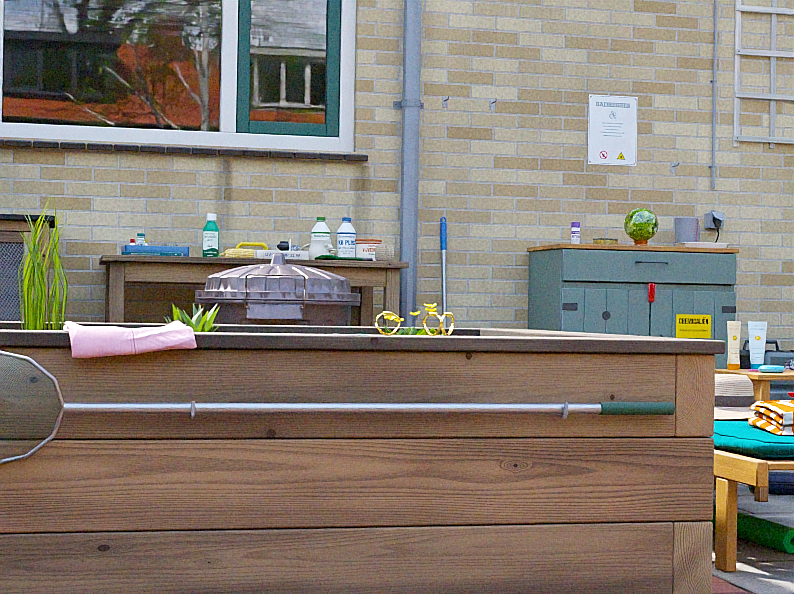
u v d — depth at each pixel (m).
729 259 6.224
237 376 2.801
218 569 2.790
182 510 2.775
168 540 2.768
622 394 2.984
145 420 2.760
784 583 3.289
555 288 6.128
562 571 2.952
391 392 2.871
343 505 2.848
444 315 3.024
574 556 2.958
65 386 2.726
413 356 2.882
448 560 2.896
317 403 2.803
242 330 4.050
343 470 2.848
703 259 6.196
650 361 2.999
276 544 2.816
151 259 5.508
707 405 3.029
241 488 2.801
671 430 3.009
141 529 2.758
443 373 2.896
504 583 2.923
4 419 2.700
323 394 2.840
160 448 2.766
